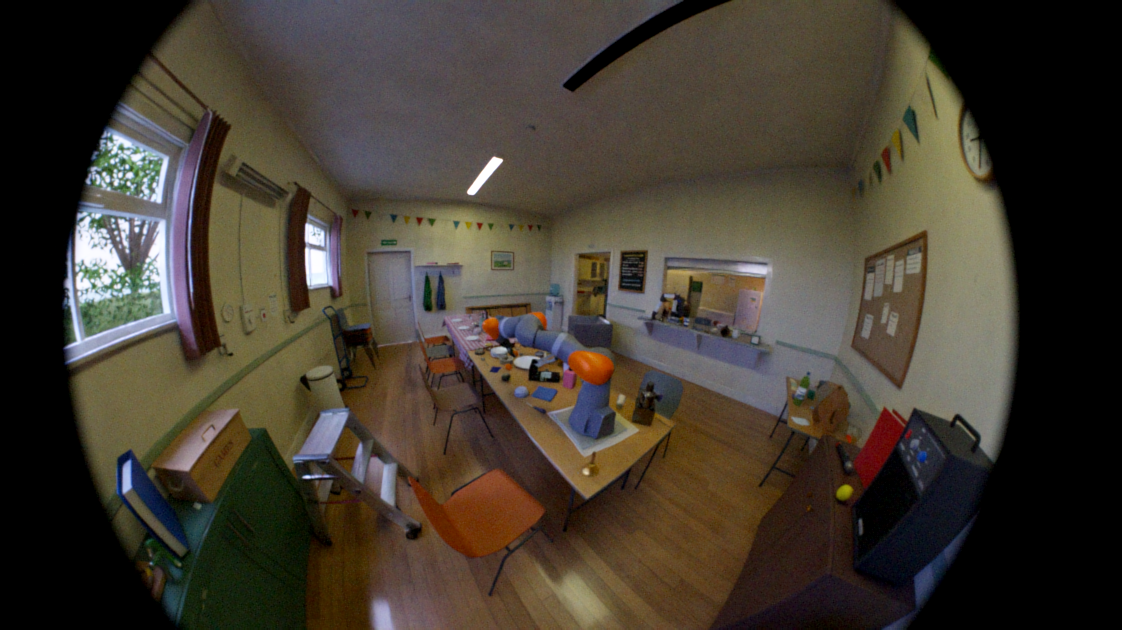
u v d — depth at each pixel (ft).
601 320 12.810
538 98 4.402
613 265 13.294
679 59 2.235
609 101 4.272
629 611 1.531
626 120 5.014
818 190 3.452
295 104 1.994
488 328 4.552
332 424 2.619
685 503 3.499
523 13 1.687
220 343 1.444
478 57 2.775
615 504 3.826
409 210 12.015
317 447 2.050
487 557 2.617
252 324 2.636
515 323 4.080
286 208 3.792
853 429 1.509
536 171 9.514
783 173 4.451
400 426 5.942
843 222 2.934
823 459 1.313
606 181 10.137
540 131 6.120
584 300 23.084
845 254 3.136
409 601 1.458
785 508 1.618
